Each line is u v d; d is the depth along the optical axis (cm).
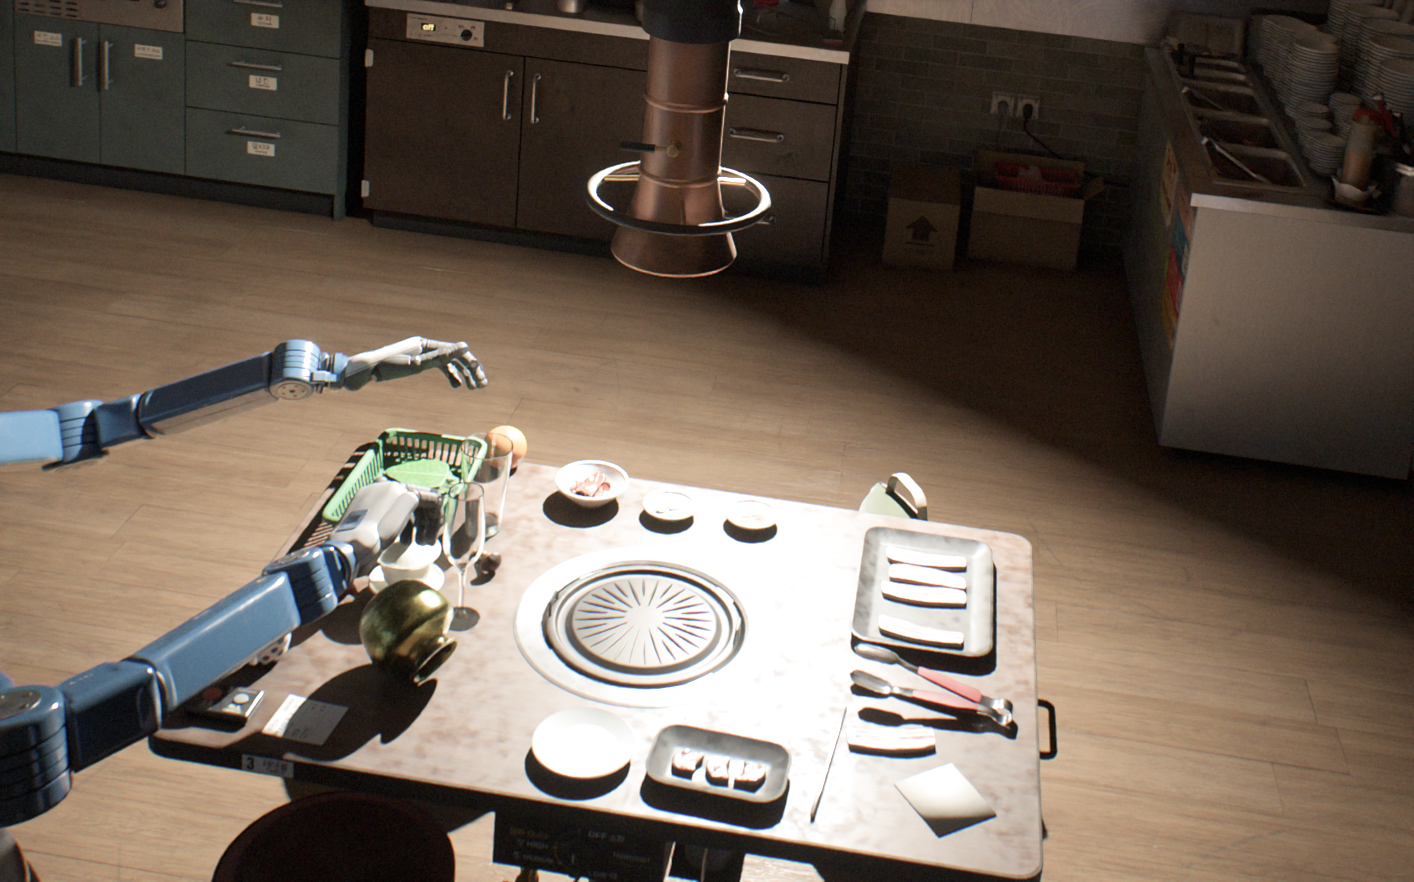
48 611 352.1
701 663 243.9
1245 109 541.6
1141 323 522.8
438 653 235.0
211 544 380.9
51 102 567.8
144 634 347.7
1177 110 512.6
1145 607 391.2
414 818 244.6
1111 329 541.6
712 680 239.1
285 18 550.7
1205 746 344.8
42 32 562.0
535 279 537.4
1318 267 442.1
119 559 372.1
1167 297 474.2
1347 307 443.8
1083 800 325.6
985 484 438.9
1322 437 453.3
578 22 532.0
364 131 583.2
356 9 561.2
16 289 496.1
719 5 222.3
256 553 379.1
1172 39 580.6
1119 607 390.2
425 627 229.3
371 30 544.5
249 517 392.6
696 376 482.8
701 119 226.4
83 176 578.7
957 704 237.9
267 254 536.8
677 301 531.3
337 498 266.3
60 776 172.1
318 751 217.9
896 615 258.0
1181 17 583.2
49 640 343.1
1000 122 595.2
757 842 210.9
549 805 213.2
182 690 186.6
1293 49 502.2
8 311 482.0
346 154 568.1
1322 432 453.0
